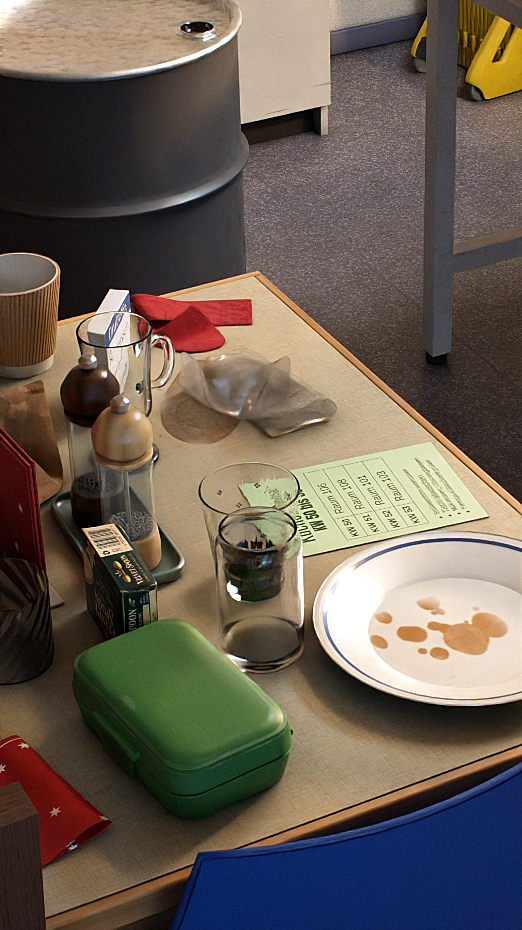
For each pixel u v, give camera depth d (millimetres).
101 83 3017
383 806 1631
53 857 1584
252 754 1612
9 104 3064
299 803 1635
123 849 1595
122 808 1635
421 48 4903
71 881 1566
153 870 1574
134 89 3034
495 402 3609
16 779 1657
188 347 2274
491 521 1969
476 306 3917
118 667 1686
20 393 2013
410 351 3774
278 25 4425
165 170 3123
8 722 1731
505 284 3991
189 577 1904
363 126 4676
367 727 1712
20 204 3145
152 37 3179
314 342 2282
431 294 3651
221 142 3192
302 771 1667
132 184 3112
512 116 4701
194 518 1988
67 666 1795
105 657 1698
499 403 3606
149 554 1893
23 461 1767
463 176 4427
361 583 1862
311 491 2020
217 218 3242
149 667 1685
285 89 4509
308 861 1514
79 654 1809
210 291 2394
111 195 3114
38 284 2251
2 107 3075
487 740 1694
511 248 3672
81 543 1948
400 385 3669
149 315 2319
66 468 2072
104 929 1552
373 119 4709
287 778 1661
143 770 1631
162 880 1565
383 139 4610
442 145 3496
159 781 1607
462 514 1978
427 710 1729
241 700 1645
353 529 1961
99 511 1953
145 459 1843
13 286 2258
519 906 1690
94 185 3103
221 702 1644
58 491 2036
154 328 2315
